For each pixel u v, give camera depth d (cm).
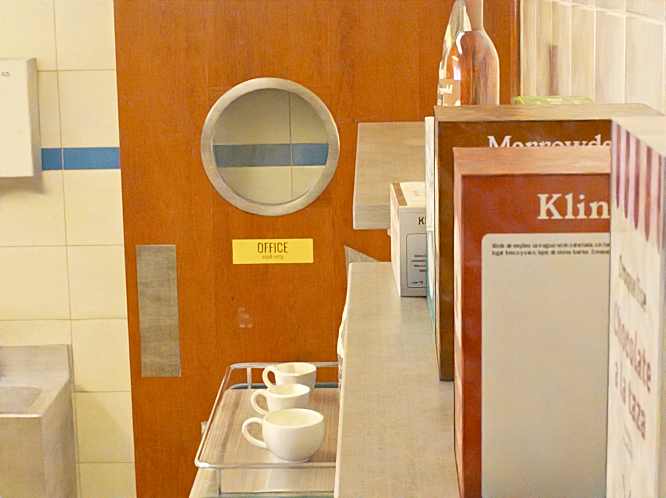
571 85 189.4
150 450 374.7
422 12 353.0
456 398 77.5
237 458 190.7
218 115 358.2
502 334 70.4
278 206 362.1
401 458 80.8
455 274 76.9
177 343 369.2
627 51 147.6
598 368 70.5
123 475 400.5
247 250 364.6
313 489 178.9
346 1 352.9
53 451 372.3
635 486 50.4
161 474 375.9
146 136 359.8
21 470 362.5
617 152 54.3
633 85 144.5
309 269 365.2
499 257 69.7
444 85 169.4
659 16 130.8
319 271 365.3
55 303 391.9
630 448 51.4
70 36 378.7
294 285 366.0
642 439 48.9
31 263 390.0
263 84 356.6
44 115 382.6
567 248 69.5
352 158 359.9
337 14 353.5
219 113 358.1
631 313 51.0
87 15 377.6
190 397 371.9
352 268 131.6
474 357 70.7
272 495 178.0
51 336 393.6
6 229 388.4
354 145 359.3
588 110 97.4
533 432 71.2
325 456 190.9
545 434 71.2
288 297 366.6
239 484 181.1
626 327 52.1
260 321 367.9
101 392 396.3
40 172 385.4
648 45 136.3
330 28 354.1
